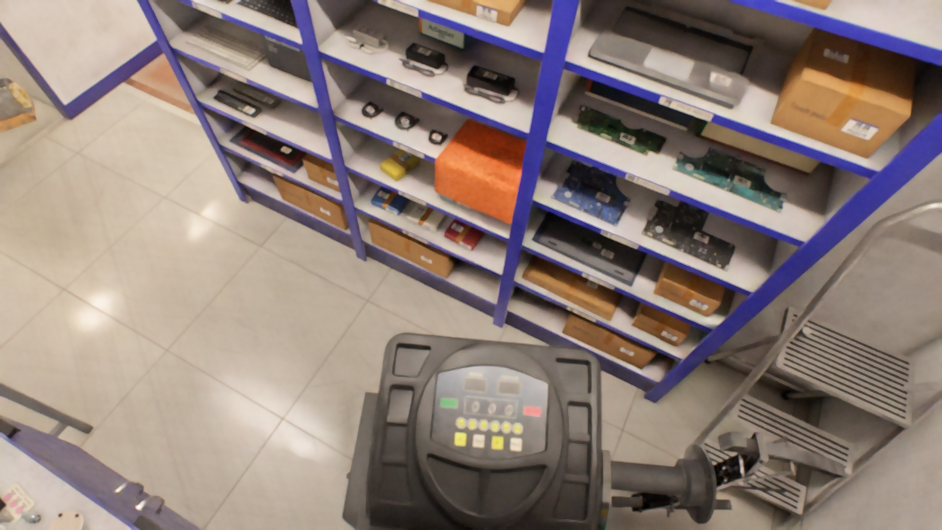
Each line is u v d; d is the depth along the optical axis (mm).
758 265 1461
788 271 1281
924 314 1564
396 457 1096
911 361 1531
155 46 3120
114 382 2112
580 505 1100
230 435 2019
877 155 1028
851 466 1592
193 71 2025
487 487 1055
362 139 1973
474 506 1068
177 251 2448
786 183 1303
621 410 2127
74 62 2751
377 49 1521
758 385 2204
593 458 1092
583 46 1176
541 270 1941
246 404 2084
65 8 2606
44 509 1113
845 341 1558
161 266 2403
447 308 2342
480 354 1124
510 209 1626
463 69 1488
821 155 1034
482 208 1691
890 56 1016
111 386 2103
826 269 1610
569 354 1172
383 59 1498
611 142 1356
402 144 1655
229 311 2296
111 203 2580
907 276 1493
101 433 2006
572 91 1455
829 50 1019
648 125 1395
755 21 1173
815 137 1039
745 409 1673
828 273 1618
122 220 2529
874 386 1485
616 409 2128
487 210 1688
